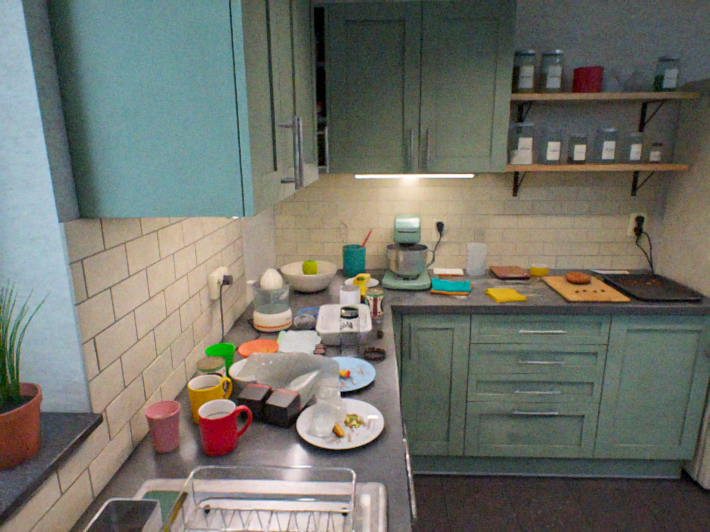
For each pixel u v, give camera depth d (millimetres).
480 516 2054
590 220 2511
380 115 2119
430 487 2230
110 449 970
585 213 2503
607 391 2109
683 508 2090
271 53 1010
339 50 2051
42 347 883
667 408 2128
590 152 2433
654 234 2524
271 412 1144
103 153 849
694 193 2214
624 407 2134
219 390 1163
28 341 881
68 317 866
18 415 739
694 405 2110
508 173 2467
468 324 2056
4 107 777
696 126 2201
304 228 2580
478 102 2090
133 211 874
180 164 849
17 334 878
